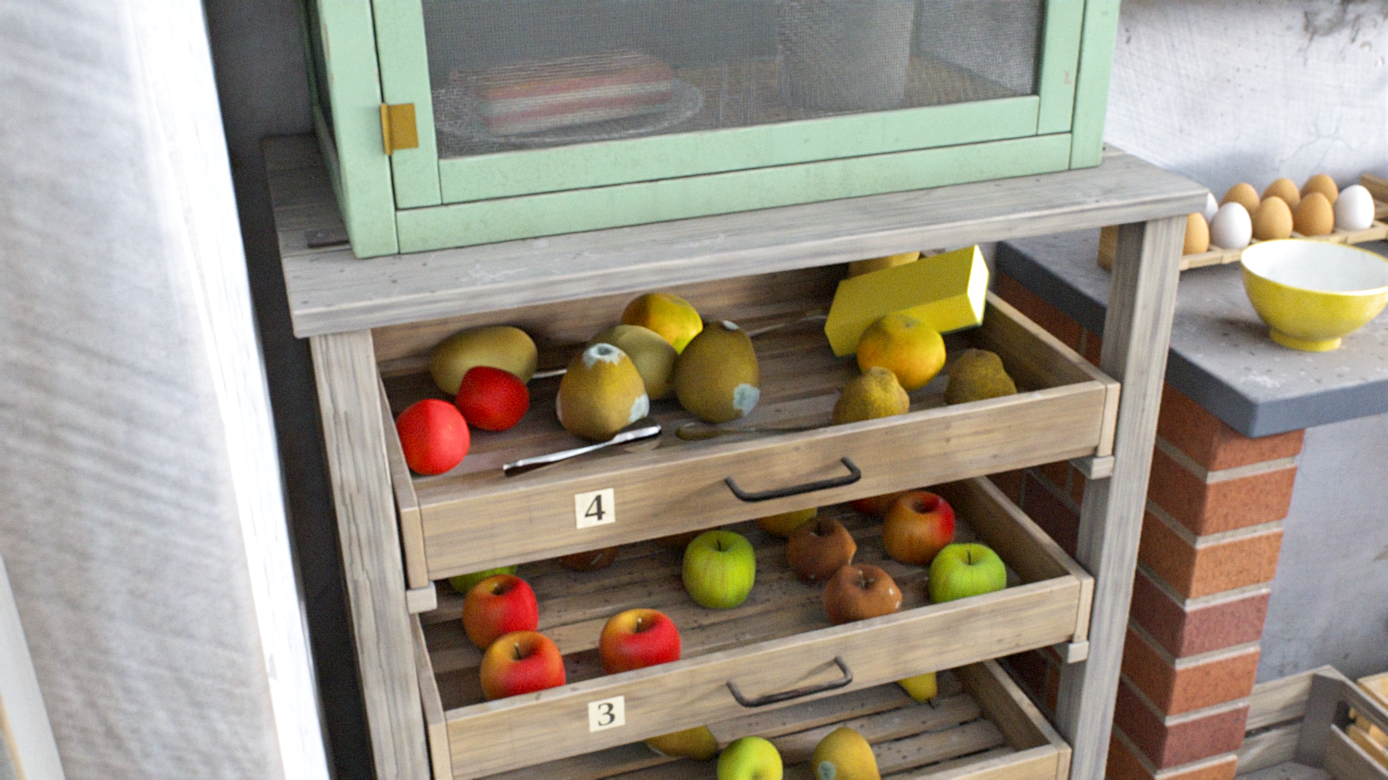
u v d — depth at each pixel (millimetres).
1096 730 1356
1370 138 1722
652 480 1068
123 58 353
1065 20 1093
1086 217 1081
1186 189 1108
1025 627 1265
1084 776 1379
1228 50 1599
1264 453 1313
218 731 446
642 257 991
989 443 1159
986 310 1354
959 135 1106
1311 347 1296
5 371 376
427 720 1106
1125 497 1236
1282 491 1344
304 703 776
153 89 364
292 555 1142
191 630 427
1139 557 1435
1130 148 1615
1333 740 1951
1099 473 1213
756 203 1074
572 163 1013
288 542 1050
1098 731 1357
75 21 346
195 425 400
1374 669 2174
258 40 1260
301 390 1413
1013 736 1440
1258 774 1980
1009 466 1182
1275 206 1433
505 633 1256
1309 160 1706
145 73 360
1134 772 1505
